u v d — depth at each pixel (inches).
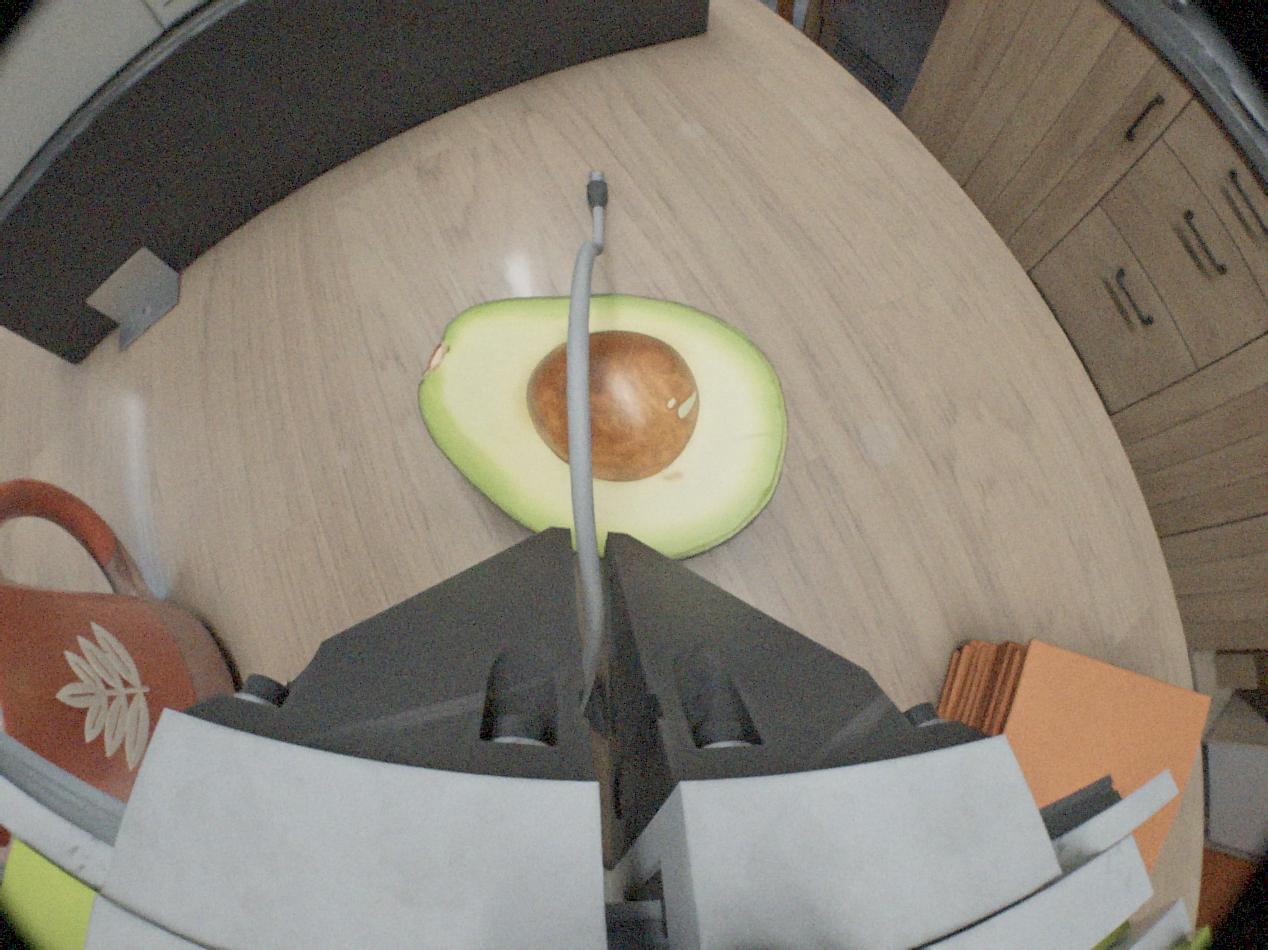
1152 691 4.04
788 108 7.87
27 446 7.39
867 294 6.95
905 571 6.10
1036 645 4.36
